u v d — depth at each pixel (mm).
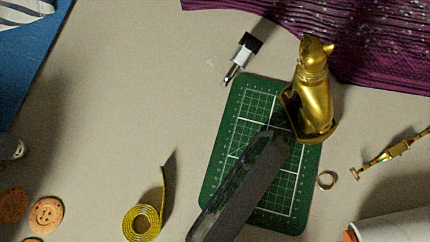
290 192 461
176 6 559
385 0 549
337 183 468
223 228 371
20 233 445
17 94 497
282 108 499
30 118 495
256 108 499
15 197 457
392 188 467
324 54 374
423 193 465
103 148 482
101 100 505
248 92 507
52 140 485
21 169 471
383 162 478
